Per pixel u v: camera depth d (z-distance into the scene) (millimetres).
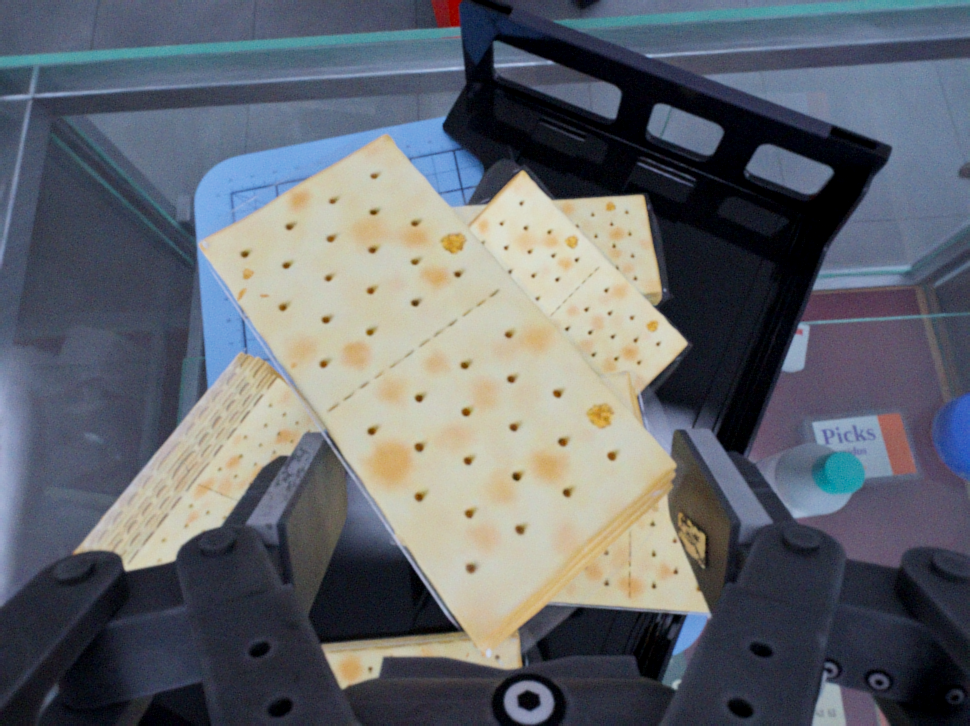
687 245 335
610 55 303
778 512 113
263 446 285
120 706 95
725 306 326
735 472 118
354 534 300
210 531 102
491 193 345
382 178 150
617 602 247
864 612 90
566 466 125
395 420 129
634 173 350
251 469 285
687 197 343
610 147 352
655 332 277
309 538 118
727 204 341
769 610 77
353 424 129
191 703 279
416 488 124
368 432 129
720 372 316
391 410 130
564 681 75
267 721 63
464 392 131
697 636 290
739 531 104
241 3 1612
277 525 105
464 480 125
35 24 1613
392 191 149
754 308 325
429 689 74
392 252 143
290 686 67
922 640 89
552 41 312
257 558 95
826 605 84
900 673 91
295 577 110
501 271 142
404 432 128
